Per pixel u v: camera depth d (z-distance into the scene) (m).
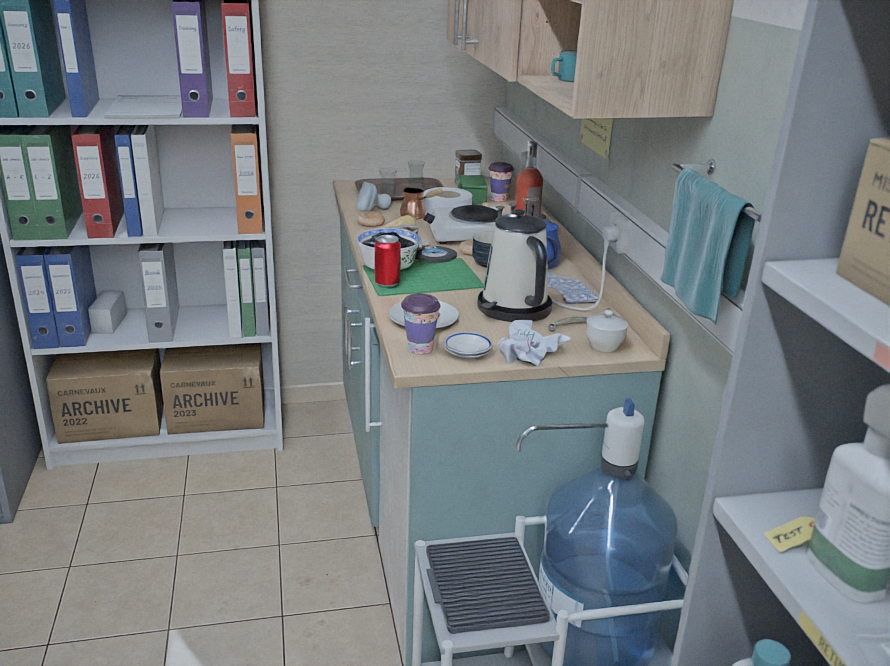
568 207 2.483
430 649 2.128
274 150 2.978
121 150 2.578
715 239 1.500
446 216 2.542
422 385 1.795
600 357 1.880
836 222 0.957
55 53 2.647
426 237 2.544
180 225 2.807
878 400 0.885
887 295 0.855
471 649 1.679
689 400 1.823
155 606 2.411
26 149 2.525
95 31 2.688
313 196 3.074
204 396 2.984
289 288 3.208
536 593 1.802
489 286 2.044
